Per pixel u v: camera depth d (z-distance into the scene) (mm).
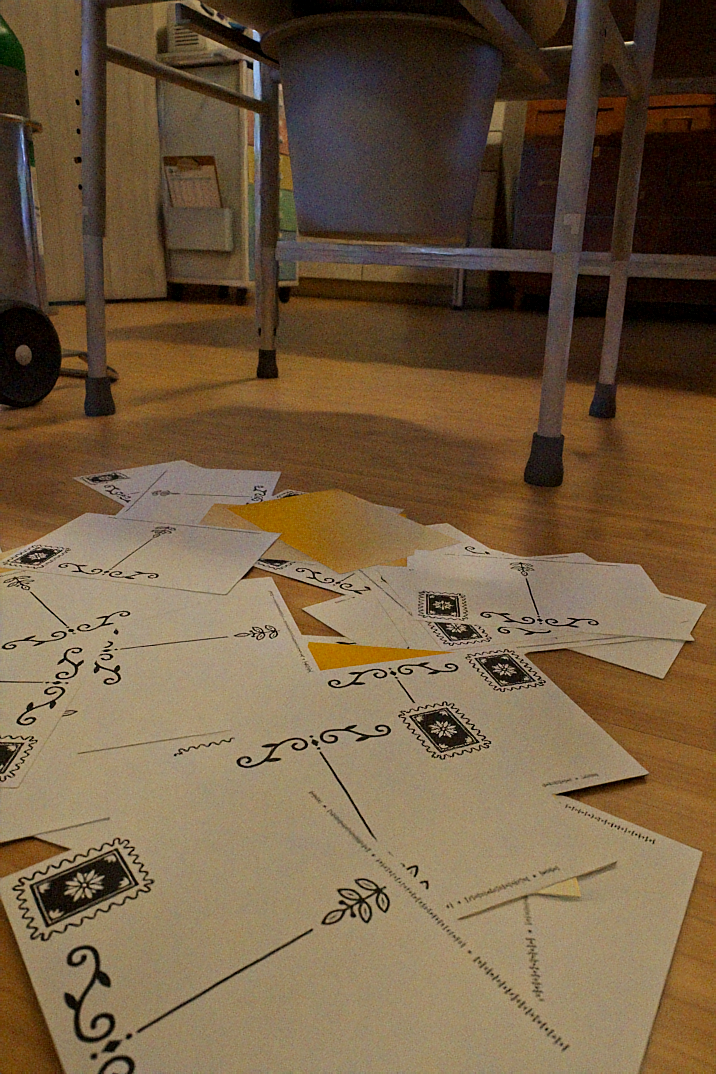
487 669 362
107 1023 188
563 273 626
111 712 316
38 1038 187
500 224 3315
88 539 504
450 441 836
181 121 2745
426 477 691
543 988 204
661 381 1370
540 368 1475
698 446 864
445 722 318
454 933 218
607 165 2969
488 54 772
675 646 396
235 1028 188
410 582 458
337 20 717
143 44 2617
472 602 434
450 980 203
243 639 381
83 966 203
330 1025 190
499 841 253
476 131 805
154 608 411
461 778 284
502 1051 185
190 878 233
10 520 538
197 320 2196
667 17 2015
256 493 620
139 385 1098
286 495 620
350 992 199
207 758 289
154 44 2659
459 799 273
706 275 1412
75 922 216
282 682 344
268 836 251
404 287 3546
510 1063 183
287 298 3164
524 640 393
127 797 267
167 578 448
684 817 273
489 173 3170
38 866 235
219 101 2659
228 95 975
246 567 468
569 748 305
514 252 1542
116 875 233
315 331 2022
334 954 210
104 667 350
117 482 634
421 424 917
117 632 383
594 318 3081
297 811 263
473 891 233
